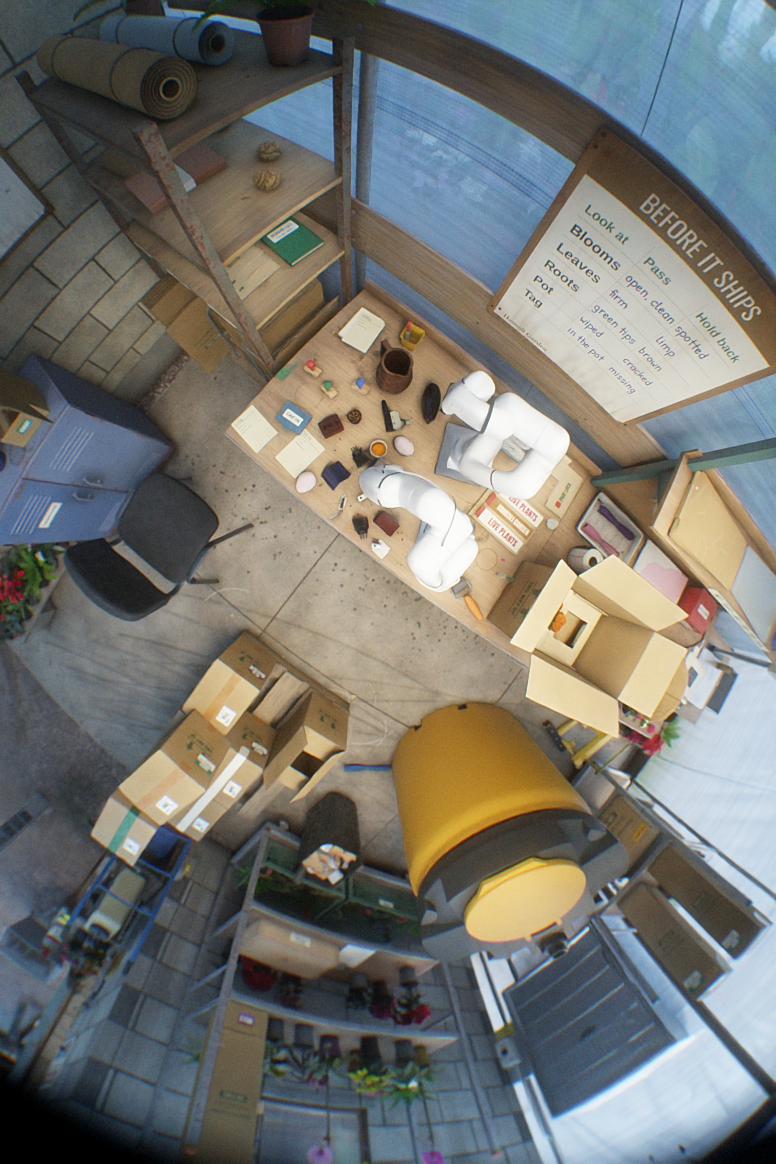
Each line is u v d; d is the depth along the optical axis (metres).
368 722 1.850
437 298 1.140
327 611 1.917
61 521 1.189
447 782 1.292
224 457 1.926
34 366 0.922
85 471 1.209
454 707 1.924
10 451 0.861
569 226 0.612
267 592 1.866
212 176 0.699
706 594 1.283
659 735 1.901
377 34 0.414
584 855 0.862
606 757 2.089
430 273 1.047
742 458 0.686
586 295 0.737
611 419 1.050
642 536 1.321
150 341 1.629
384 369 1.068
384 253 1.091
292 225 1.041
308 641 1.868
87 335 1.203
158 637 1.677
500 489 0.851
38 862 0.937
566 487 1.315
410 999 0.675
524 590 1.091
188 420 1.907
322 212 1.069
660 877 0.926
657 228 0.491
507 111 0.469
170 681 1.645
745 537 0.885
